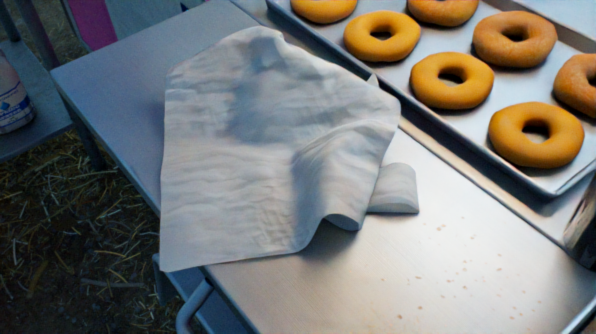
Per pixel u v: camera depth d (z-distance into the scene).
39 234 1.684
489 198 0.538
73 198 1.768
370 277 0.489
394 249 0.507
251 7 0.771
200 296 0.513
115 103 0.657
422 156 0.578
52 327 1.485
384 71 0.663
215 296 0.779
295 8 0.736
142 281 1.560
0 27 2.404
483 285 0.479
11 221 1.722
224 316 0.759
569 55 0.662
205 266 0.507
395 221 0.527
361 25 0.685
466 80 0.622
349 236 0.518
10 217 1.732
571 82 0.590
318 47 0.706
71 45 2.296
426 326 0.458
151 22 1.150
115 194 1.770
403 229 0.520
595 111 0.581
